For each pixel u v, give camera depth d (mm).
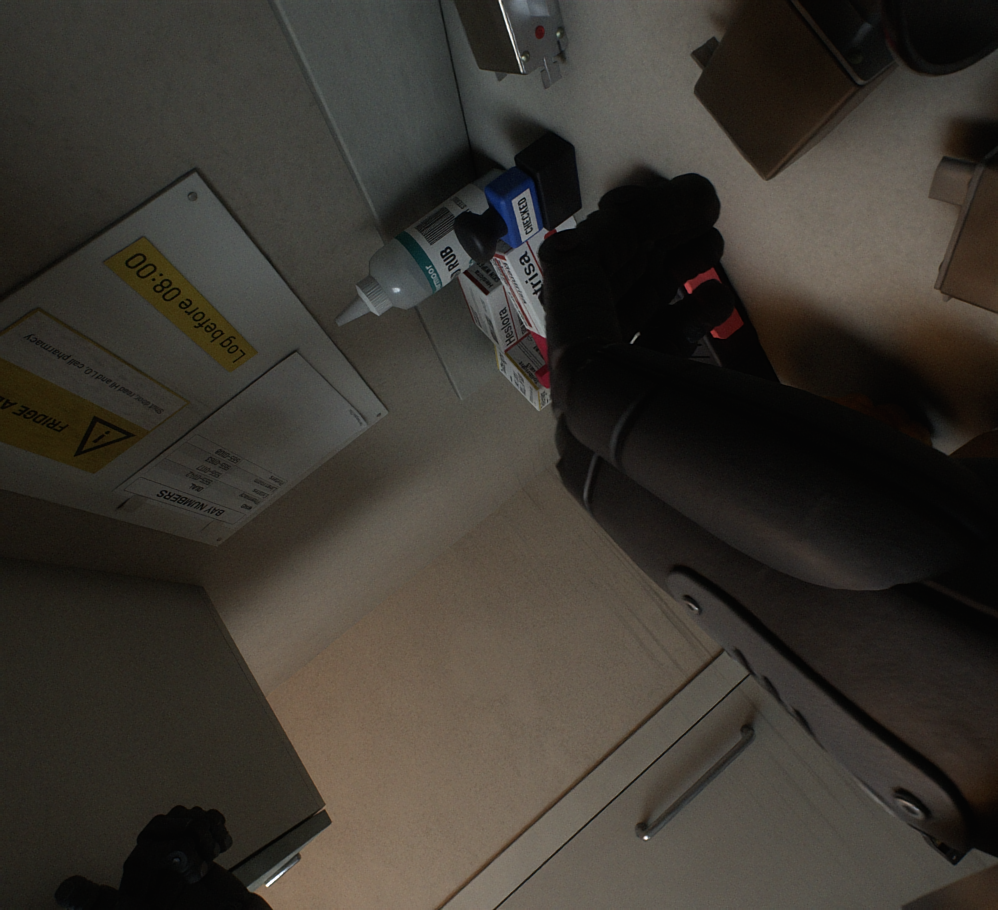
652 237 113
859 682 59
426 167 452
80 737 434
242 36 319
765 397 67
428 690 1305
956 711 52
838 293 250
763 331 311
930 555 53
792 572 64
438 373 745
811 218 235
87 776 417
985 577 51
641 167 305
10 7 256
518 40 274
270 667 1198
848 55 156
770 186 242
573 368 86
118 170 329
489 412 949
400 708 1299
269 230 423
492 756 1245
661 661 1268
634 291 141
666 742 1205
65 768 406
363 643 1355
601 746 1227
